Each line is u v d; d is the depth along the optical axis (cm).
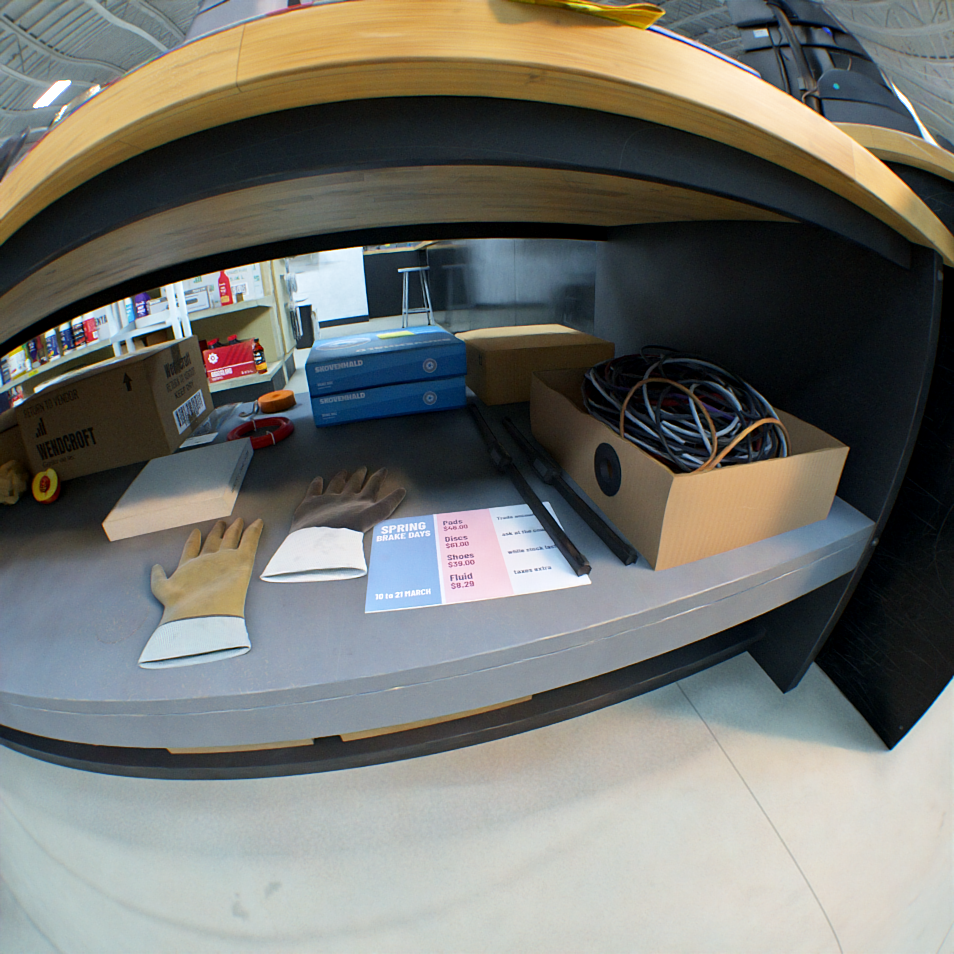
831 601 53.1
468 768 58.5
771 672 66.6
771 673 66.6
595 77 14.6
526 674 35.9
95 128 8.6
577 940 34.7
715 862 41.0
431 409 82.6
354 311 527.0
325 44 11.1
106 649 30.8
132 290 72.4
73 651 29.7
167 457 64.3
